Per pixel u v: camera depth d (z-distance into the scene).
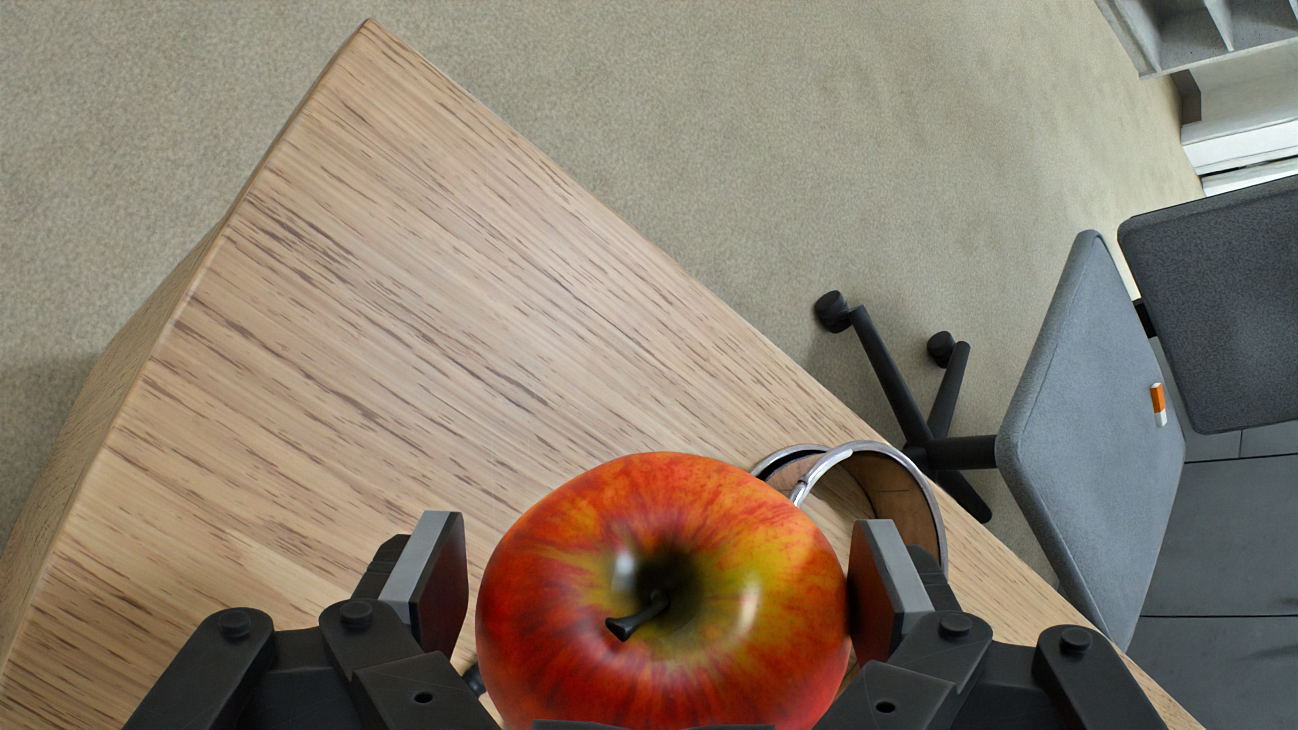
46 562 0.215
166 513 0.238
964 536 0.463
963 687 0.121
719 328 0.372
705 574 0.166
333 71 0.284
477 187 0.313
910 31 1.807
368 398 0.281
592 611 0.161
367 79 0.290
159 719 0.106
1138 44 2.562
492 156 0.317
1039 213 2.051
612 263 0.344
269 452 0.260
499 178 0.318
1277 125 2.546
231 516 0.250
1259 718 1.348
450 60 1.156
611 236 0.345
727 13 1.477
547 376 0.322
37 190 0.825
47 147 0.834
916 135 1.765
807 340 1.501
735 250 1.425
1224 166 2.816
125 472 0.232
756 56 1.506
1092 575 1.125
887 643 0.146
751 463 0.375
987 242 1.882
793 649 0.161
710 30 1.448
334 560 0.268
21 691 0.203
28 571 0.372
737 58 1.478
